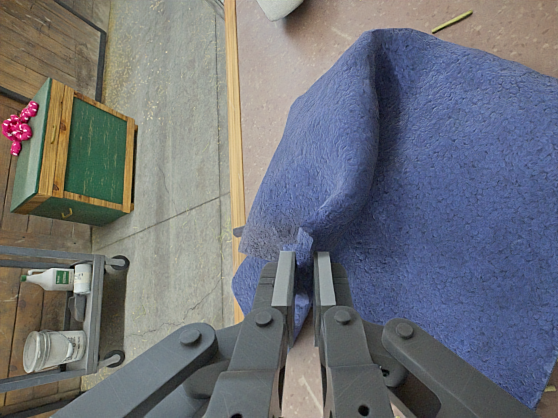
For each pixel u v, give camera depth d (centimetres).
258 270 16.8
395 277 13.5
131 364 6.3
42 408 196.2
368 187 12.1
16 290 202.2
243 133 21.6
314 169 13.9
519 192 10.9
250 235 15.6
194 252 171.0
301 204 14.7
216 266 158.9
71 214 195.4
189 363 6.4
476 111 11.3
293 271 10.1
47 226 224.0
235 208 20.9
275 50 21.1
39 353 163.2
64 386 214.4
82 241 240.7
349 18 17.9
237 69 23.2
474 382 6.7
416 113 13.0
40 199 176.7
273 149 19.7
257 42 22.3
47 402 203.5
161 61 226.9
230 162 22.0
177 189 189.8
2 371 189.2
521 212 11.0
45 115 179.1
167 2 235.8
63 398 211.2
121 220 224.9
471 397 6.4
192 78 199.2
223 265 156.1
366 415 5.7
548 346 10.1
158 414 7.1
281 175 14.9
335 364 6.8
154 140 215.1
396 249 13.4
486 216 11.6
